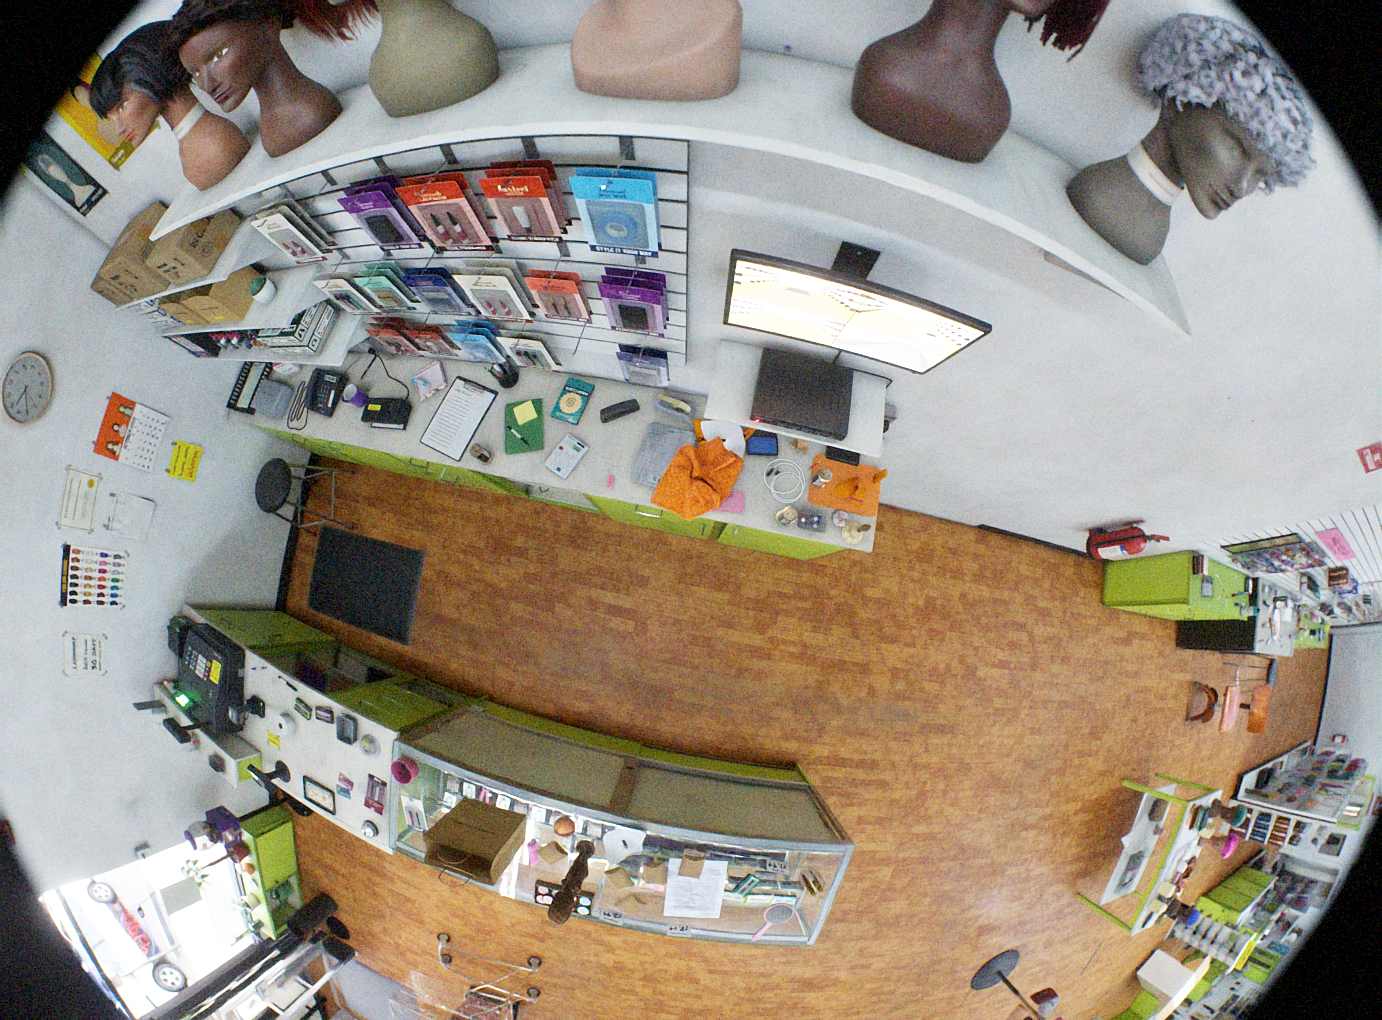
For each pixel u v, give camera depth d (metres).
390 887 2.013
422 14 0.235
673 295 1.035
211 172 0.355
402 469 2.202
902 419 1.434
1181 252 0.378
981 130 0.296
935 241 0.669
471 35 0.288
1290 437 0.499
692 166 0.646
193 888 1.008
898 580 2.423
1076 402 0.968
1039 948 1.842
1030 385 0.990
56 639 0.552
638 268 0.955
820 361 1.165
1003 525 2.297
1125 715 2.228
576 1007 1.863
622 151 0.608
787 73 0.376
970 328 0.665
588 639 2.362
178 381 1.247
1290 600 1.384
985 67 0.229
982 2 0.159
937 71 0.252
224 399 1.600
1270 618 1.435
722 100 0.358
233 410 1.653
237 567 1.890
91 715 0.687
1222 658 2.259
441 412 1.628
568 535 2.457
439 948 1.813
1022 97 0.317
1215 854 1.760
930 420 1.380
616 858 1.281
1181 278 0.425
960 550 2.454
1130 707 2.237
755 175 0.642
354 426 1.625
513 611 2.383
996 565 2.438
